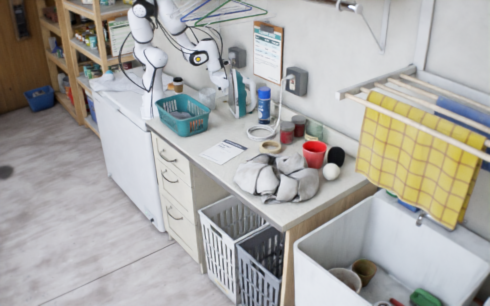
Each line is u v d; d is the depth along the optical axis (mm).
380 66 1663
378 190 1905
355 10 1315
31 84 4632
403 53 1552
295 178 1632
